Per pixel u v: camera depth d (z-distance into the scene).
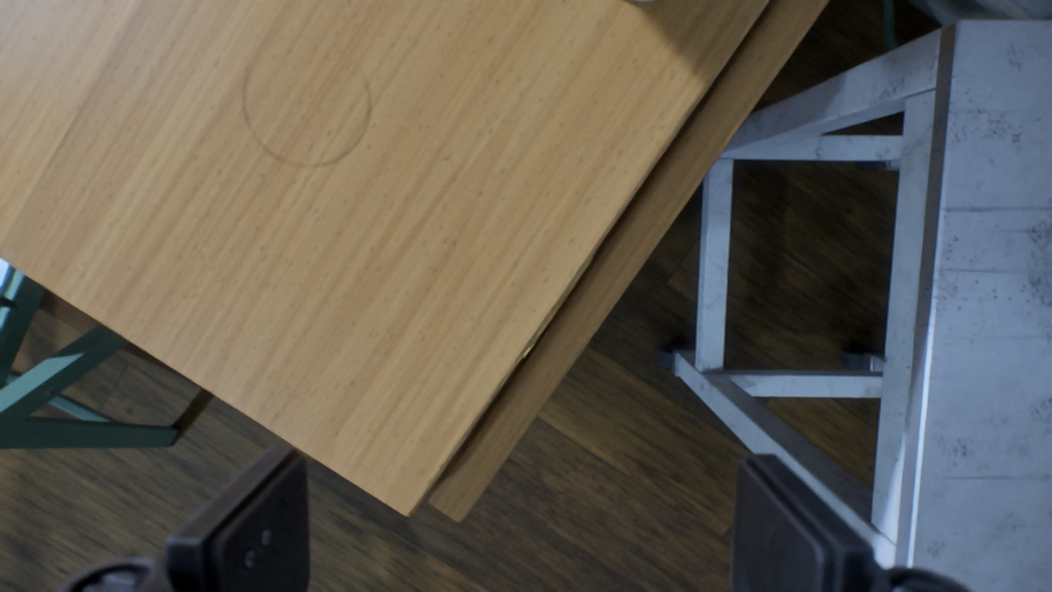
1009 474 0.371
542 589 1.086
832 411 1.050
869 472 1.063
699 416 1.050
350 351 0.282
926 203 0.366
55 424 0.679
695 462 1.060
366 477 0.289
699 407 1.048
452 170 0.273
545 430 1.052
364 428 0.287
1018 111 0.346
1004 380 0.364
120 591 0.085
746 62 0.293
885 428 0.407
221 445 1.054
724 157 0.792
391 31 0.266
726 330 1.033
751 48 0.292
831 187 1.006
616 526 1.073
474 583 1.084
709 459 1.059
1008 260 0.356
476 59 0.268
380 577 1.082
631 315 1.030
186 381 1.040
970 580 0.379
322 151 0.272
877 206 1.010
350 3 0.265
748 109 0.295
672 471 1.062
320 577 1.082
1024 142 0.348
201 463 1.057
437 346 0.282
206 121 0.270
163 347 0.282
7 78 0.268
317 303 0.280
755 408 0.679
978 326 0.360
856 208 1.010
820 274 1.023
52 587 1.083
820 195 1.007
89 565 1.078
